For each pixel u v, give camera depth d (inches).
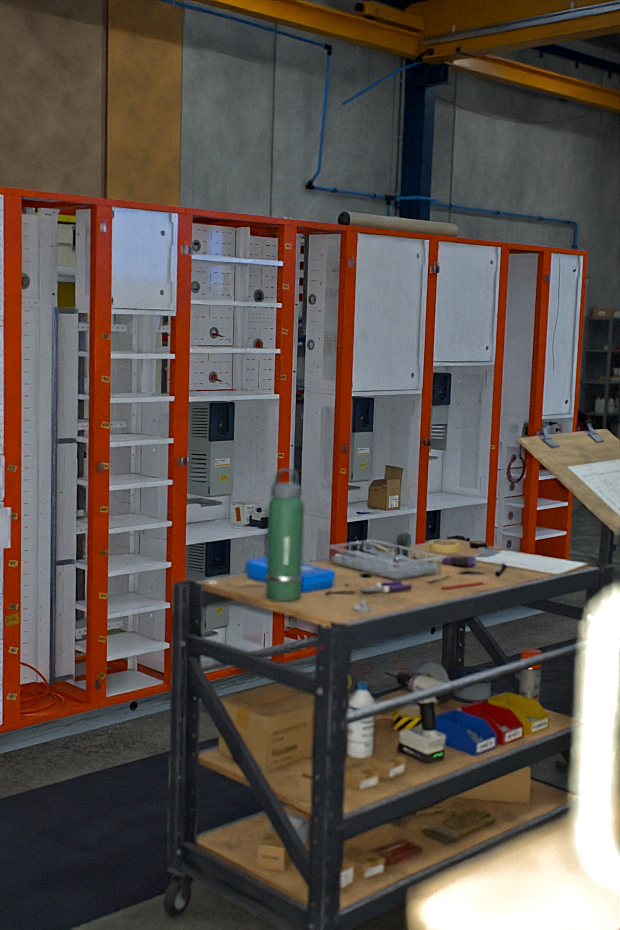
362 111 498.19
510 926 27.64
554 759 185.18
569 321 275.10
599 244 632.86
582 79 605.37
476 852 135.02
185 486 200.28
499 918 27.99
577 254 273.53
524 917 28.08
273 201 469.12
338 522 227.50
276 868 128.47
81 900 135.73
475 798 148.93
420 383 239.94
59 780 170.67
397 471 242.67
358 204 502.56
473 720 141.22
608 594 147.88
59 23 395.90
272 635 218.55
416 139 515.63
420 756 133.75
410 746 135.09
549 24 446.18
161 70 425.62
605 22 429.62
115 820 157.00
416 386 239.90
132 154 420.83
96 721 193.72
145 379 205.30
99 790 166.62
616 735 29.28
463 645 165.44
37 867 143.38
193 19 432.81
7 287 173.10
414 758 134.57
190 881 134.25
